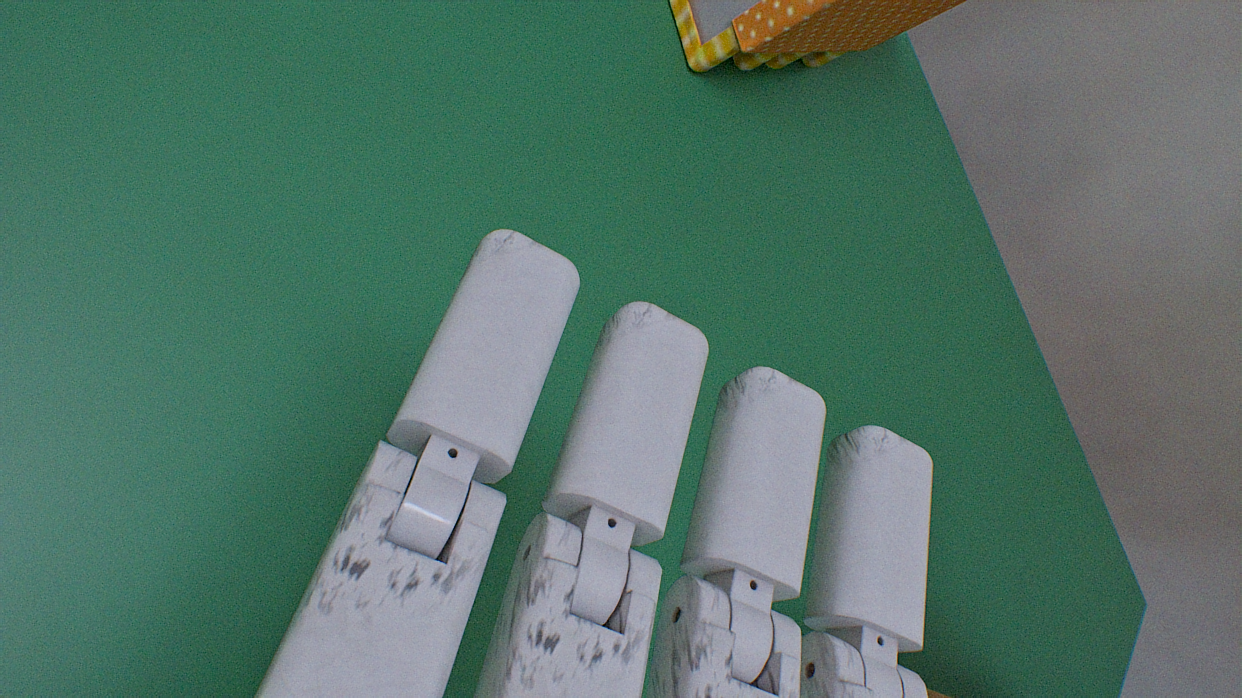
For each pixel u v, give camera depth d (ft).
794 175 1.166
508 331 0.286
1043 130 1.679
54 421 0.558
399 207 0.753
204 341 0.628
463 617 0.236
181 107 0.643
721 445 0.329
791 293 1.118
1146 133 1.559
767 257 1.096
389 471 0.251
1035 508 1.493
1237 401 1.709
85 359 0.576
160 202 0.623
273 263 0.671
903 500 0.342
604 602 0.268
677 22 1.038
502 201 0.829
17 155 0.568
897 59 1.418
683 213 1.002
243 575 0.620
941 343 1.364
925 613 1.208
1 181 0.560
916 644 0.318
